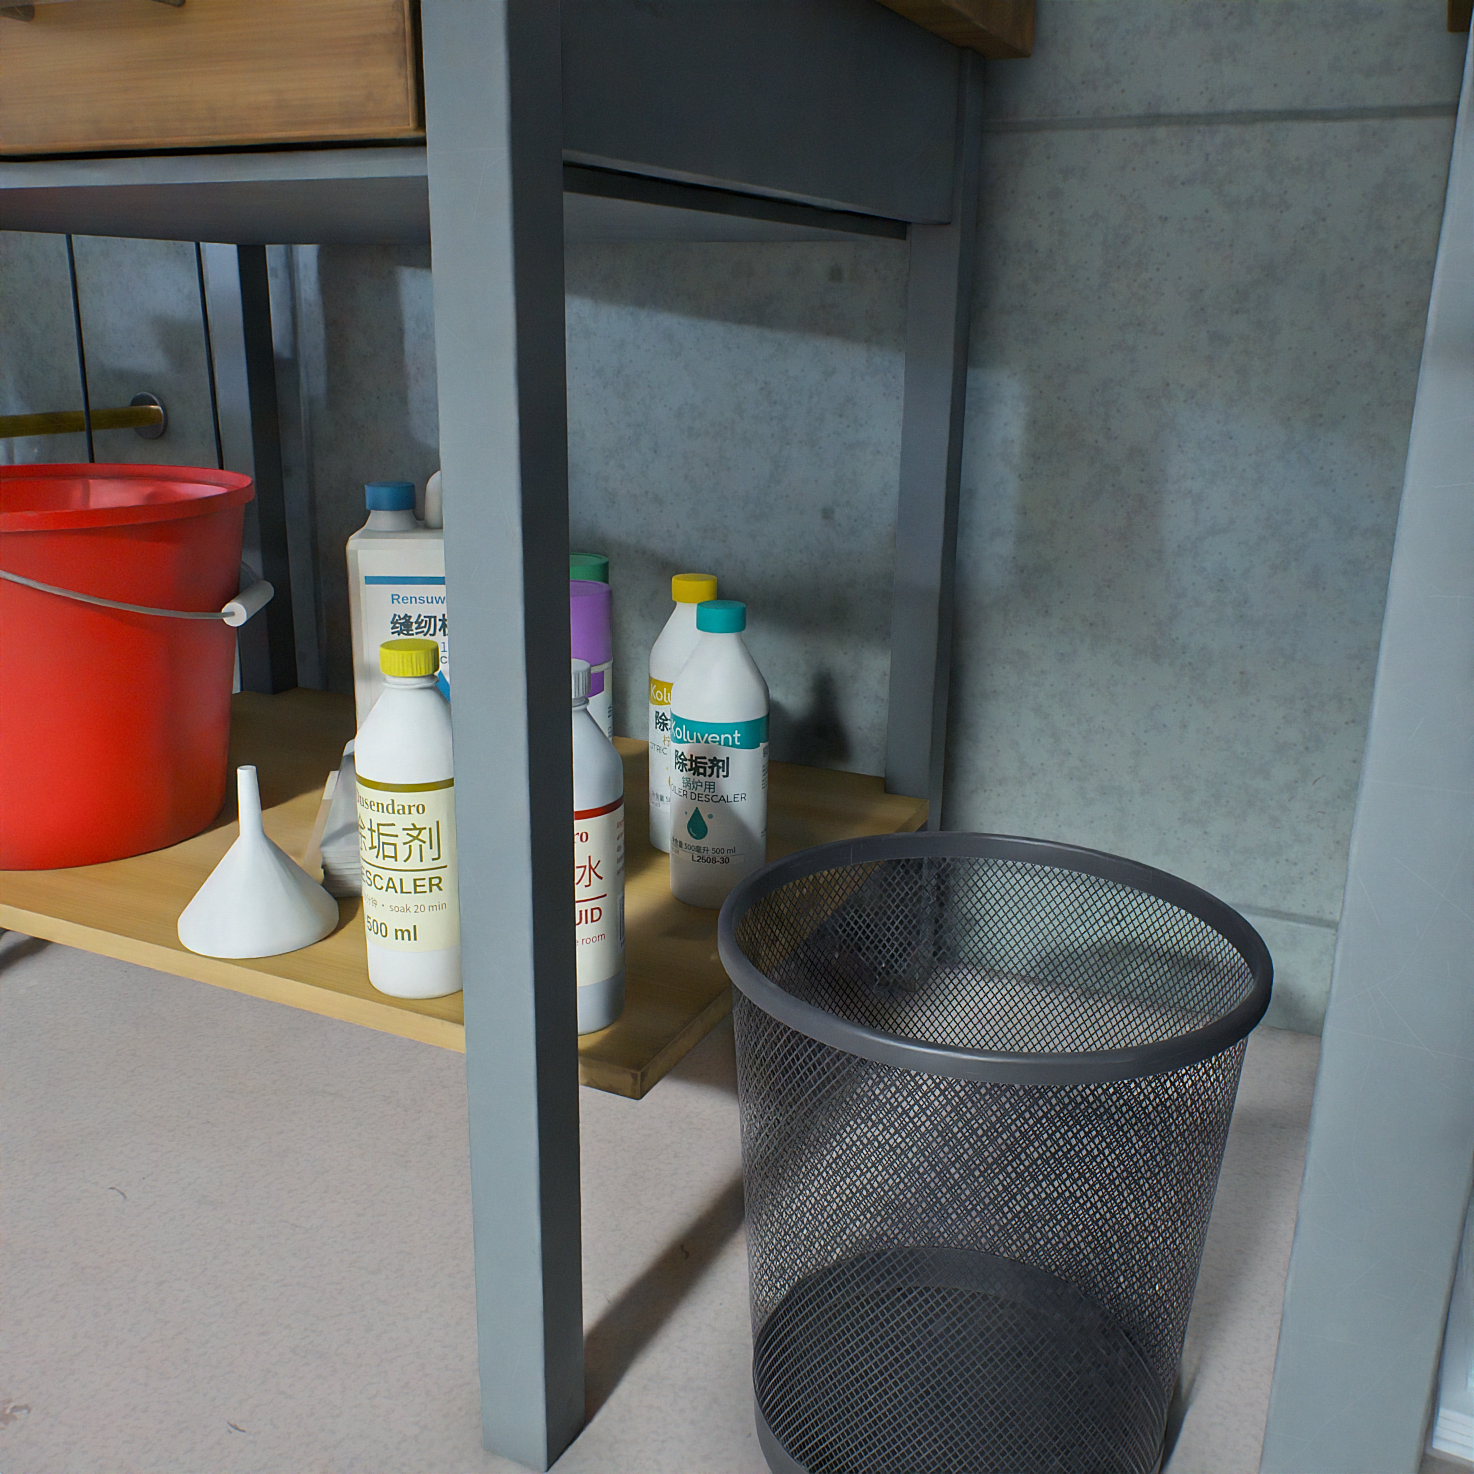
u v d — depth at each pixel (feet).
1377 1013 1.201
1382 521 3.521
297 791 3.940
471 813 2.117
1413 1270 1.244
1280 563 3.646
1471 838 1.135
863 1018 3.974
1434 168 3.289
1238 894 3.906
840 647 4.230
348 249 4.621
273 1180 3.204
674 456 4.306
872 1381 2.611
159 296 5.009
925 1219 3.099
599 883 2.565
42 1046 3.762
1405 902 1.169
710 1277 2.904
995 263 3.763
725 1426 2.518
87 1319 2.759
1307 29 3.328
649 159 2.183
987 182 3.720
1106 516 3.804
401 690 2.650
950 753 4.165
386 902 2.709
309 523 4.976
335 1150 3.320
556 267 1.949
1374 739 1.148
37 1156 3.280
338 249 4.638
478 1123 2.270
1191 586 3.755
